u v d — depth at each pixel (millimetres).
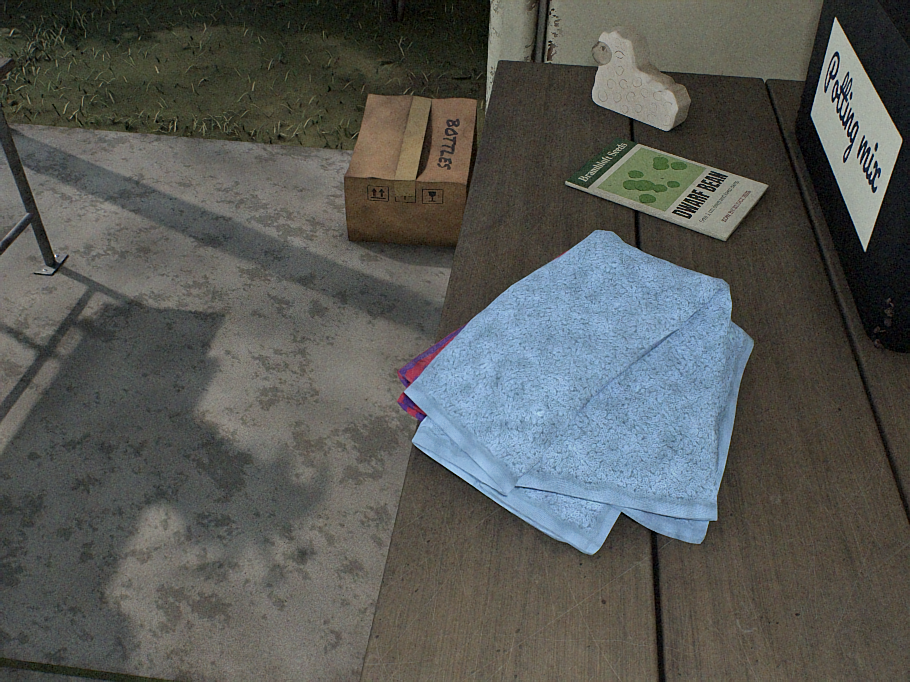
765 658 355
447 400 419
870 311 499
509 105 732
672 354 430
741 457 438
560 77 776
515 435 391
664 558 391
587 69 790
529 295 443
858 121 538
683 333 438
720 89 763
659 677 360
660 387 418
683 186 629
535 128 701
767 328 515
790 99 750
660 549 395
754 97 752
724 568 388
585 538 390
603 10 999
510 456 386
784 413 462
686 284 435
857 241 528
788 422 457
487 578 381
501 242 578
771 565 389
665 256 569
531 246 575
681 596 376
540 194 625
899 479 431
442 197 1968
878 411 466
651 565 389
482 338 432
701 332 436
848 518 410
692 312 426
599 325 423
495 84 762
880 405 468
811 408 465
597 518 395
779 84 773
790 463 435
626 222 599
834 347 503
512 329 427
